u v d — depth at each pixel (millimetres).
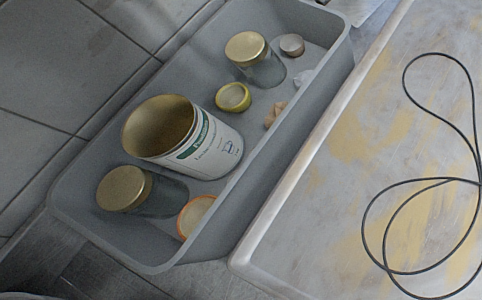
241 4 511
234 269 365
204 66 492
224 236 413
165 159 388
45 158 373
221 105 504
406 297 376
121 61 413
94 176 403
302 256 391
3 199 348
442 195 427
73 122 388
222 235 407
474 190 431
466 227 411
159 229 447
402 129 465
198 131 404
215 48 497
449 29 545
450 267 391
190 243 347
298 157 425
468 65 515
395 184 427
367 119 470
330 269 386
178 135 473
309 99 467
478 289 381
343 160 443
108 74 404
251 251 390
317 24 532
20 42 315
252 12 535
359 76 495
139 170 400
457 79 503
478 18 557
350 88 483
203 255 390
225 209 390
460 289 377
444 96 490
